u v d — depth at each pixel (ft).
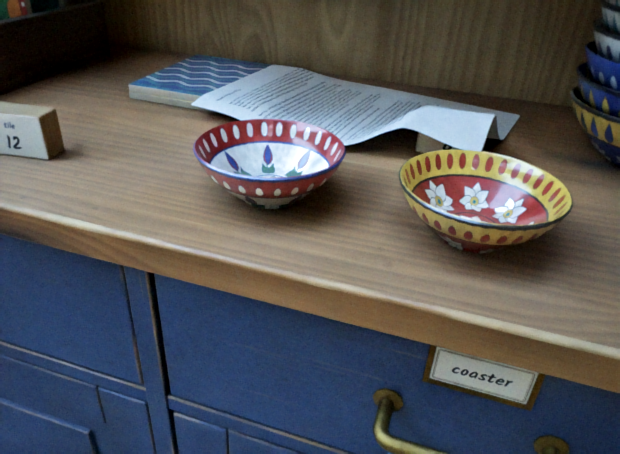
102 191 1.303
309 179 1.139
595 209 1.340
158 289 1.306
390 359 1.174
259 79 1.977
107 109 1.791
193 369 1.422
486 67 2.071
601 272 1.105
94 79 2.066
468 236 1.029
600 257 1.153
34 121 1.376
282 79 1.988
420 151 1.591
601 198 1.393
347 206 1.295
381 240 1.171
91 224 1.177
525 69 2.030
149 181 1.359
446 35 2.060
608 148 1.511
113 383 1.583
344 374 1.245
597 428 1.086
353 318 1.053
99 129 1.639
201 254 1.107
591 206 1.353
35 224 1.222
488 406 1.151
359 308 1.036
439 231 1.081
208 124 1.716
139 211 1.230
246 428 1.480
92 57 2.251
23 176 1.351
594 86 1.448
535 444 1.154
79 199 1.264
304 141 1.386
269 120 1.399
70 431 1.834
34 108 1.416
